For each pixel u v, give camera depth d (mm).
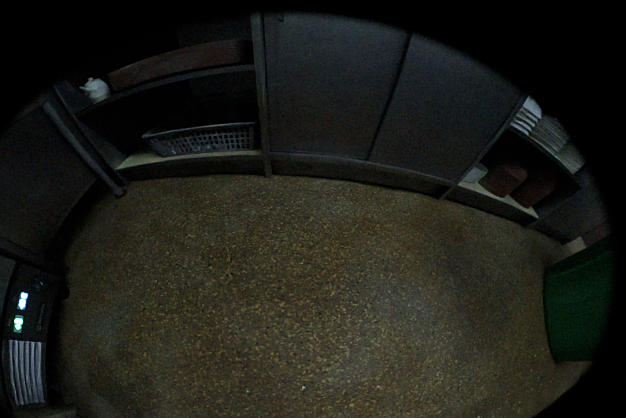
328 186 522
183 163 499
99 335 348
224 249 438
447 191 458
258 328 368
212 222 470
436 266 419
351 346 351
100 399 276
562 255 444
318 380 324
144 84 185
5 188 149
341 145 406
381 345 350
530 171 296
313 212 480
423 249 438
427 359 330
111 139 382
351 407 296
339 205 491
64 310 368
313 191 512
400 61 128
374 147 375
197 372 328
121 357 331
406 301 386
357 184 529
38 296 264
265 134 371
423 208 497
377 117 298
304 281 407
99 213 506
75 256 438
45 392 196
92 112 247
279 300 391
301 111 314
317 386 319
